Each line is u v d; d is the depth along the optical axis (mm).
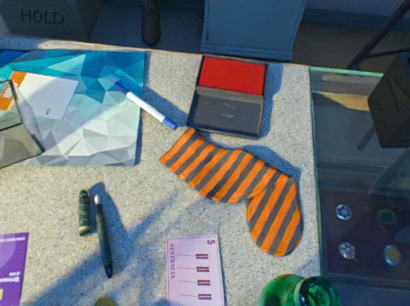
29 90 568
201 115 561
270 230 474
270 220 481
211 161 521
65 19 1780
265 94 571
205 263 451
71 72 590
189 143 525
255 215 483
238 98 577
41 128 535
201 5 2001
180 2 1997
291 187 506
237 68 597
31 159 509
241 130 550
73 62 601
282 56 1806
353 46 1952
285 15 1611
